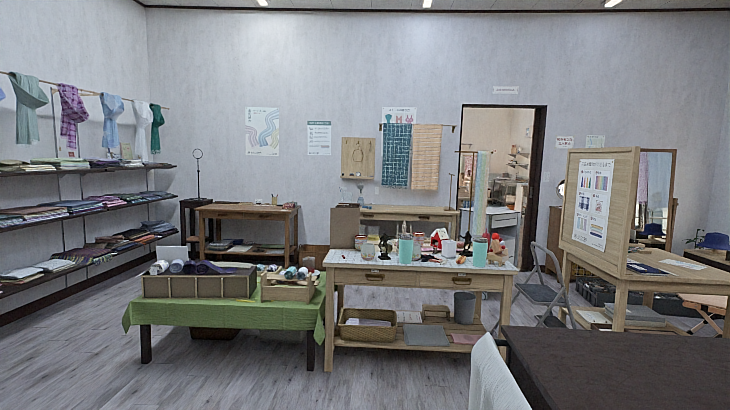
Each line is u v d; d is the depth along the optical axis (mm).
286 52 4662
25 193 3216
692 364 1110
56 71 3476
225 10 4636
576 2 4241
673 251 4736
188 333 2990
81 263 3402
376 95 4673
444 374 2520
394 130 4563
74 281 3744
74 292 3735
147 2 4591
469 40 4543
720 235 3878
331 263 2392
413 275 2400
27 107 2904
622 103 4550
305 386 2351
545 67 4540
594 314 2947
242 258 5005
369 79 4654
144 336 2531
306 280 2559
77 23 3694
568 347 1177
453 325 2858
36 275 3030
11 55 3075
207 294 2536
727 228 4407
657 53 4465
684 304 2824
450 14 4517
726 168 4446
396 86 4648
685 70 4474
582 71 4526
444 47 4566
